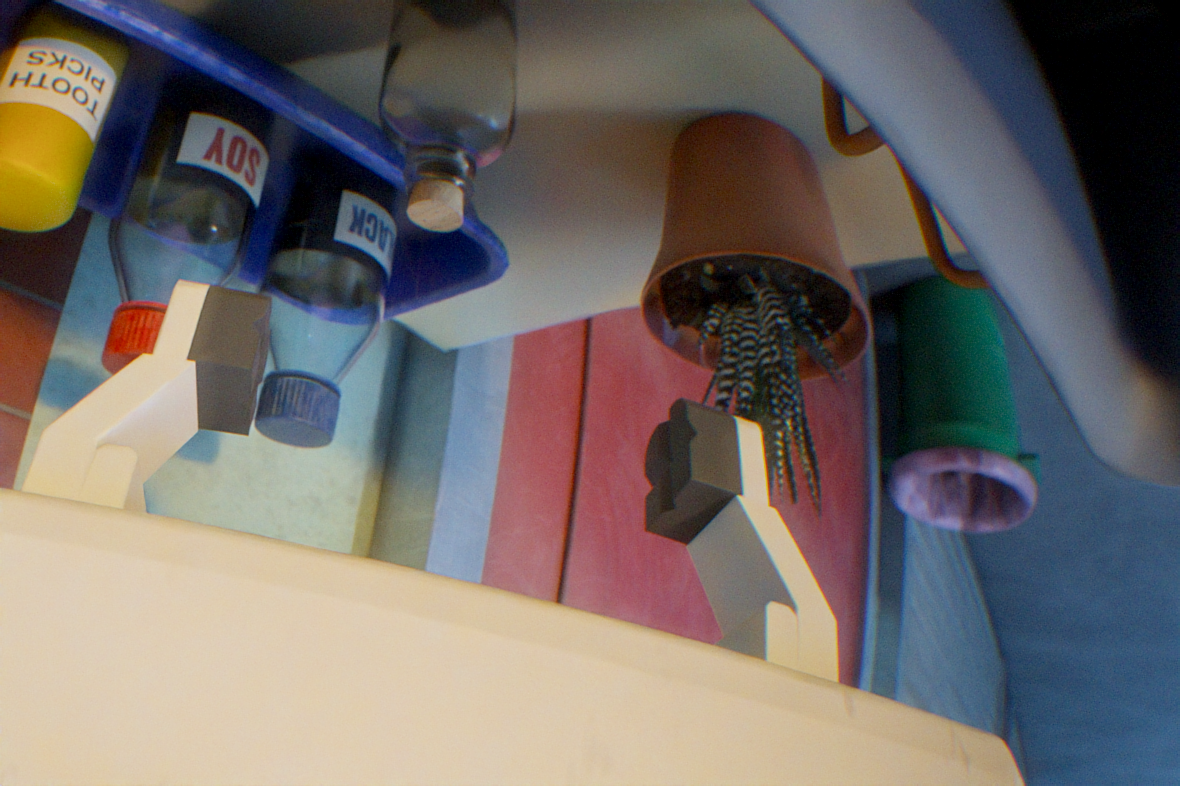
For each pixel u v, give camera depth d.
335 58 0.260
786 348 0.210
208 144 0.277
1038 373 0.942
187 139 0.277
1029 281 0.089
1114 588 1.423
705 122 0.220
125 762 0.095
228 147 0.279
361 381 0.508
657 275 0.230
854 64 0.071
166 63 0.281
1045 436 1.088
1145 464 0.105
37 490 0.114
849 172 0.209
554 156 0.278
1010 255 0.086
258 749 0.095
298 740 0.095
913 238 0.220
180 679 0.097
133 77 0.293
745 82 0.195
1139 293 0.094
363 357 0.507
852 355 0.223
